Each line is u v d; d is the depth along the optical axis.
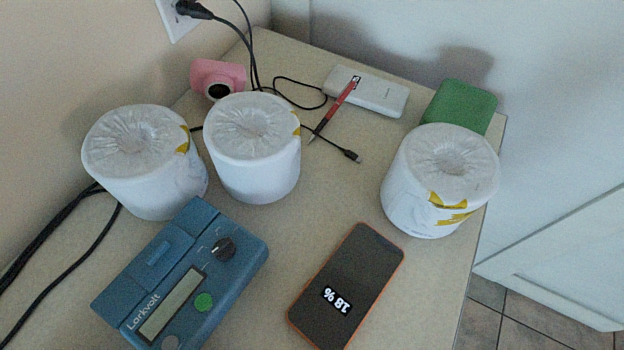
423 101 0.528
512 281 1.050
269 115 0.365
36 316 0.338
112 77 0.392
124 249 0.380
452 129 0.365
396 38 0.588
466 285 0.373
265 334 0.337
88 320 0.338
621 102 0.494
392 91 0.514
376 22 0.582
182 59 0.488
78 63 0.348
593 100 0.511
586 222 0.699
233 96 0.377
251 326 0.341
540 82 0.528
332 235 0.399
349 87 0.495
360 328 0.344
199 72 0.451
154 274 0.321
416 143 0.352
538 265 0.935
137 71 0.422
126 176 0.316
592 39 0.449
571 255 0.832
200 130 0.479
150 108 0.365
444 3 0.504
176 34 0.449
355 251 0.379
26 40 0.296
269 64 0.562
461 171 0.339
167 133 0.346
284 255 0.383
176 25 0.442
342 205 0.421
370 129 0.492
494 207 0.821
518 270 0.975
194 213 0.360
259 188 0.376
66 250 0.376
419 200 0.334
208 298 0.310
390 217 0.404
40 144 0.347
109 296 0.311
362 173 0.449
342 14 0.602
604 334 1.029
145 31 0.408
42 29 0.304
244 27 0.599
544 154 0.630
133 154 0.330
